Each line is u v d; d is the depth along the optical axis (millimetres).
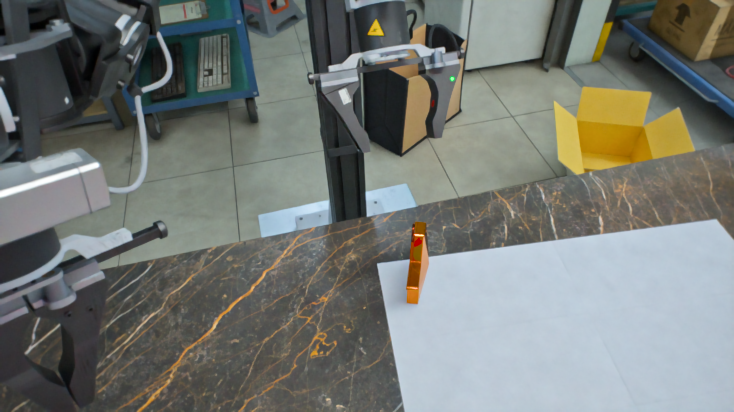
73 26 360
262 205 1827
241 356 580
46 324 615
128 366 574
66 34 286
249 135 2114
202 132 2136
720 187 750
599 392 540
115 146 2084
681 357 566
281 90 2343
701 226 698
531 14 2244
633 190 750
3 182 220
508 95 2271
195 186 1906
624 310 609
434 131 565
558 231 699
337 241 696
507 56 2374
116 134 2140
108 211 1825
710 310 606
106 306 631
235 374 565
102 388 557
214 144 2078
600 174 776
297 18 2836
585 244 681
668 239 684
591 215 718
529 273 650
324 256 678
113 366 575
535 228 703
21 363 289
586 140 1936
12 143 292
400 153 1983
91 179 239
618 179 768
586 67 2417
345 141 805
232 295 638
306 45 2629
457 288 637
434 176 1912
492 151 2005
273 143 2073
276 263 672
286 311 620
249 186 1898
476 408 532
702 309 608
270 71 2460
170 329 606
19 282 267
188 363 575
